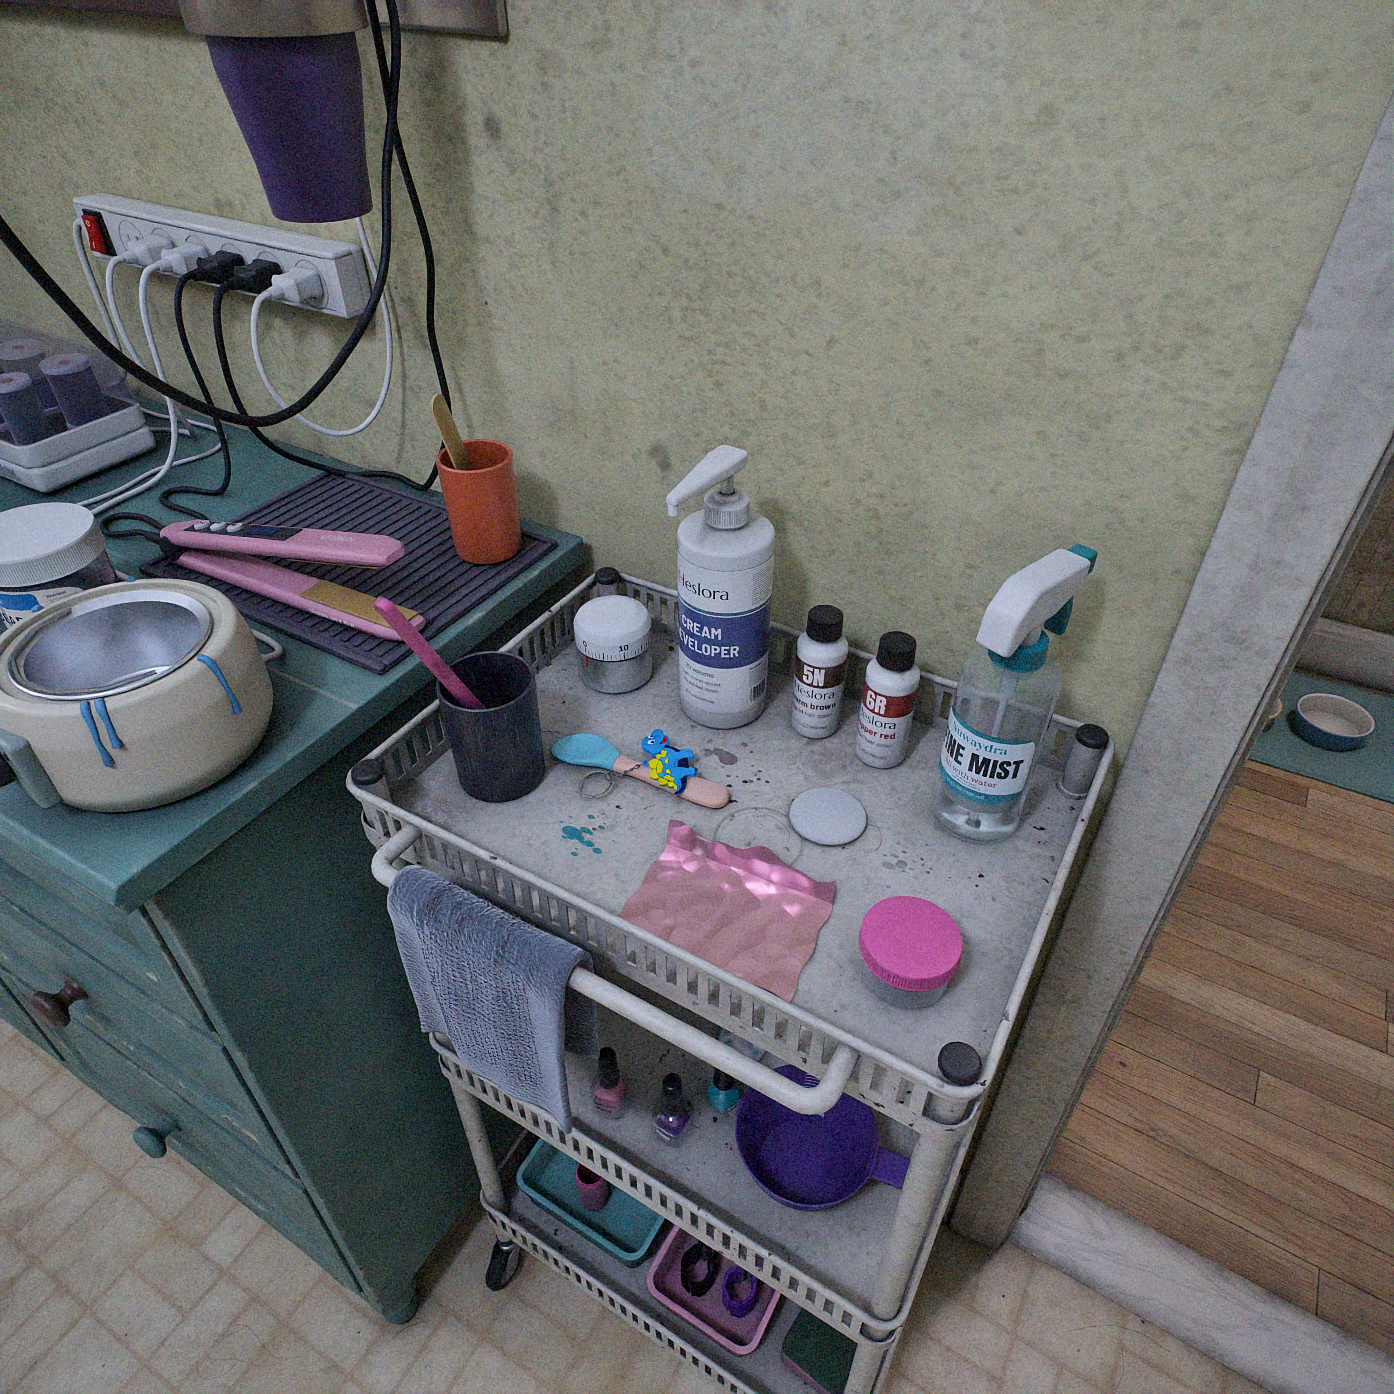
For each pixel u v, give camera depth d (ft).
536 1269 3.740
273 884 2.182
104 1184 4.009
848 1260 2.417
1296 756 5.907
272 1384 3.473
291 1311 3.644
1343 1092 4.281
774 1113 2.649
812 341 2.111
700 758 2.345
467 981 1.870
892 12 1.701
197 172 2.815
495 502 2.485
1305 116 1.500
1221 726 2.075
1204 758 2.137
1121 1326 3.592
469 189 2.358
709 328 2.225
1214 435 1.805
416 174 2.416
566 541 2.732
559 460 2.702
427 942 1.872
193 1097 2.858
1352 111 1.471
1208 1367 3.499
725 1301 3.195
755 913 1.979
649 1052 2.847
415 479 3.075
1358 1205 3.923
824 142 1.874
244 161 2.695
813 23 1.773
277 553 2.330
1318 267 1.591
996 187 1.764
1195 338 1.734
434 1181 3.326
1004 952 1.909
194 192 2.868
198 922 2.030
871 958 1.770
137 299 3.306
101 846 1.858
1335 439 1.673
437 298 2.605
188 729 1.844
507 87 2.158
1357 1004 4.615
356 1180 2.893
